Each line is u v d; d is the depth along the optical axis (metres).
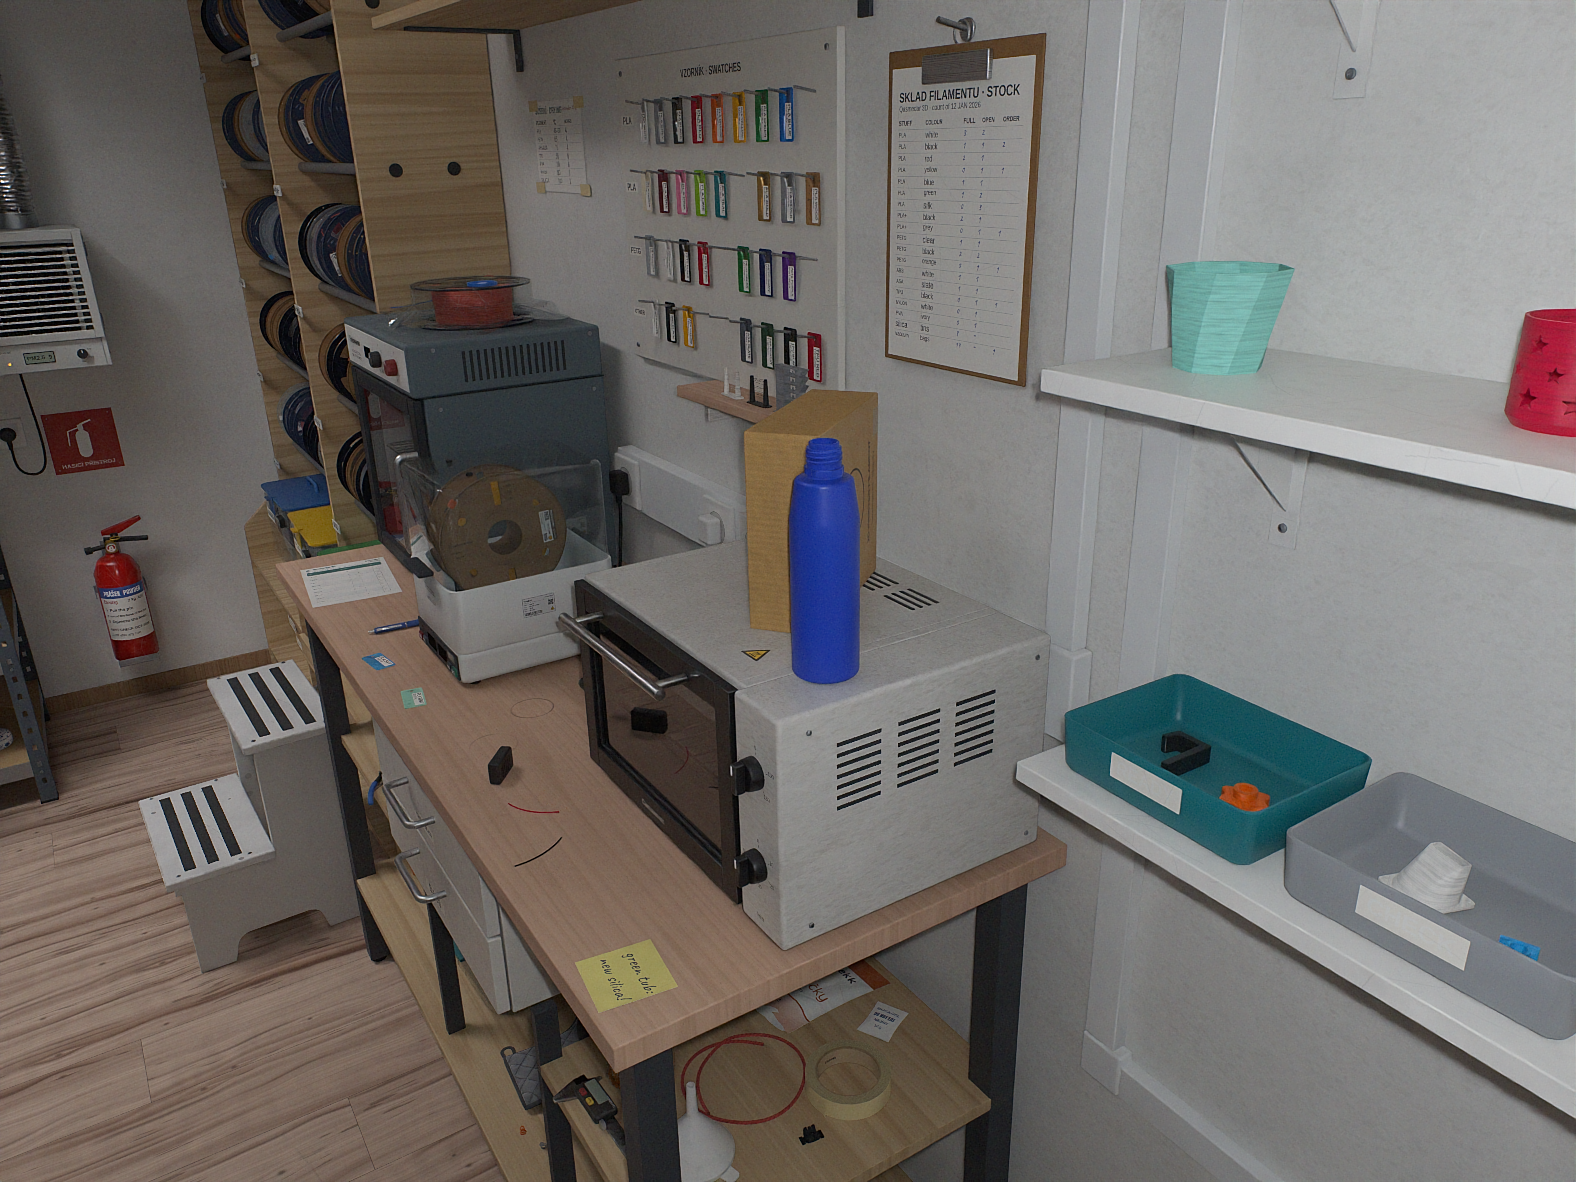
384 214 2.161
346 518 3.084
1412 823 0.874
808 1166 1.297
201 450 3.621
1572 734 0.799
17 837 2.965
